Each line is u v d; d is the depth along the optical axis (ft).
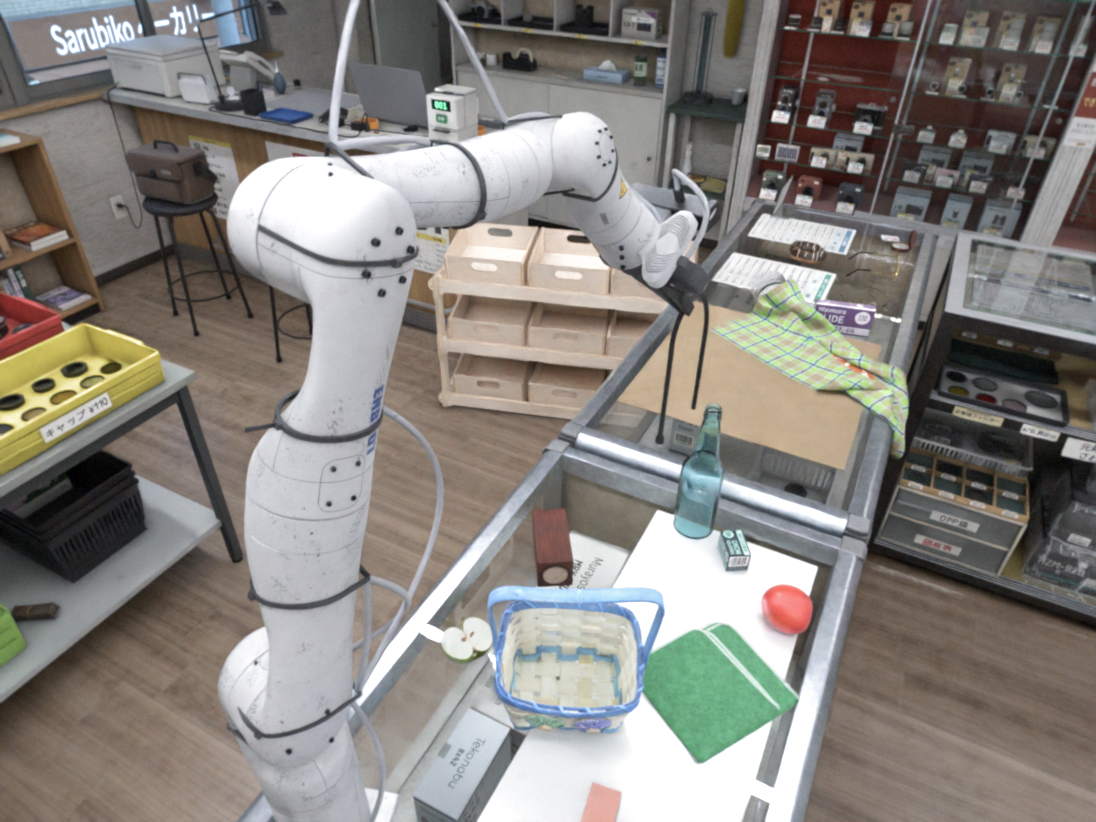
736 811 2.875
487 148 1.976
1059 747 6.268
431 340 11.566
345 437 1.683
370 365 1.651
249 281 13.123
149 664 6.782
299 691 1.965
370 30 16.146
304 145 11.089
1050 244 10.533
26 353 6.193
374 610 7.318
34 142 10.458
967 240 7.502
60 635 6.291
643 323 9.861
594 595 2.786
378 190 1.494
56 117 11.480
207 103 11.337
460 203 1.941
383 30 16.325
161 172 10.347
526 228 9.408
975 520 7.534
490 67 14.183
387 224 1.510
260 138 11.438
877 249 8.031
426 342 11.514
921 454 7.786
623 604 3.685
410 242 1.603
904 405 5.168
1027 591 7.307
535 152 2.102
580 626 3.278
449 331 9.501
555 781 2.959
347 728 2.401
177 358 11.024
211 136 11.923
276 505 1.726
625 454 4.677
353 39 15.976
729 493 4.422
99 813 5.707
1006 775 6.064
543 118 2.307
